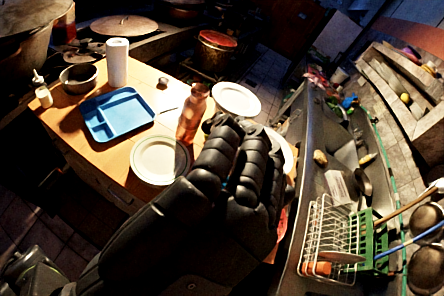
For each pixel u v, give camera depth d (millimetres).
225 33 1802
